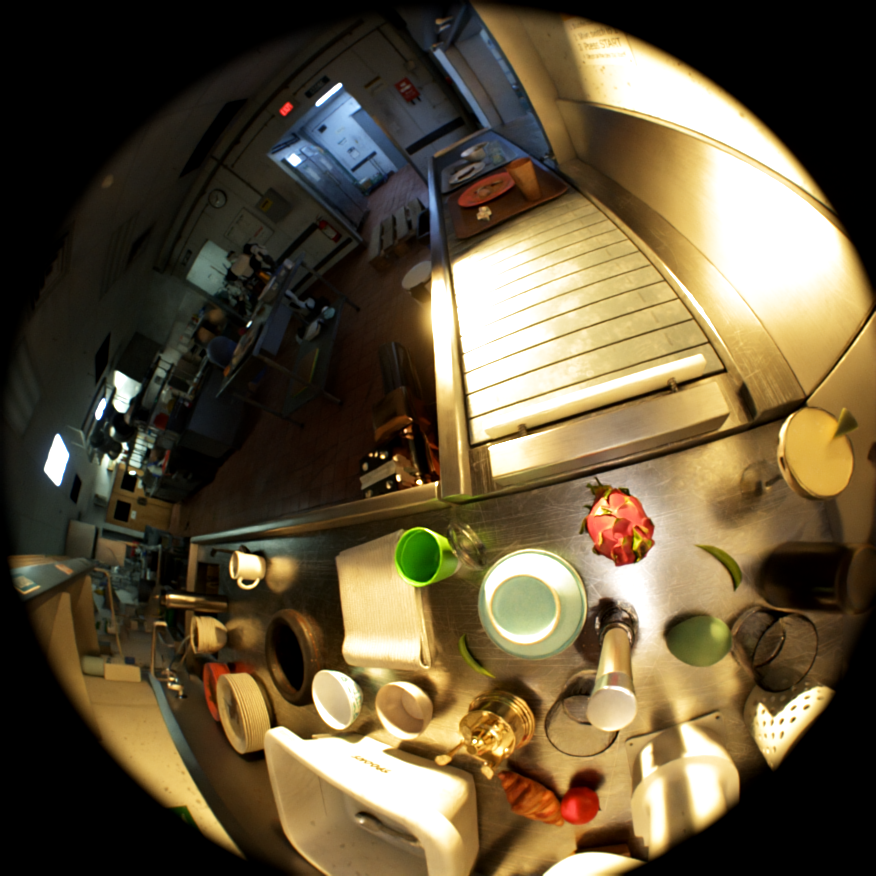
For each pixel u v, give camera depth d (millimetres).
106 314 1991
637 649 267
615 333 398
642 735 211
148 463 3752
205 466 4044
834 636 112
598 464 355
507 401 466
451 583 433
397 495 491
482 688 345
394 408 1316
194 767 317
